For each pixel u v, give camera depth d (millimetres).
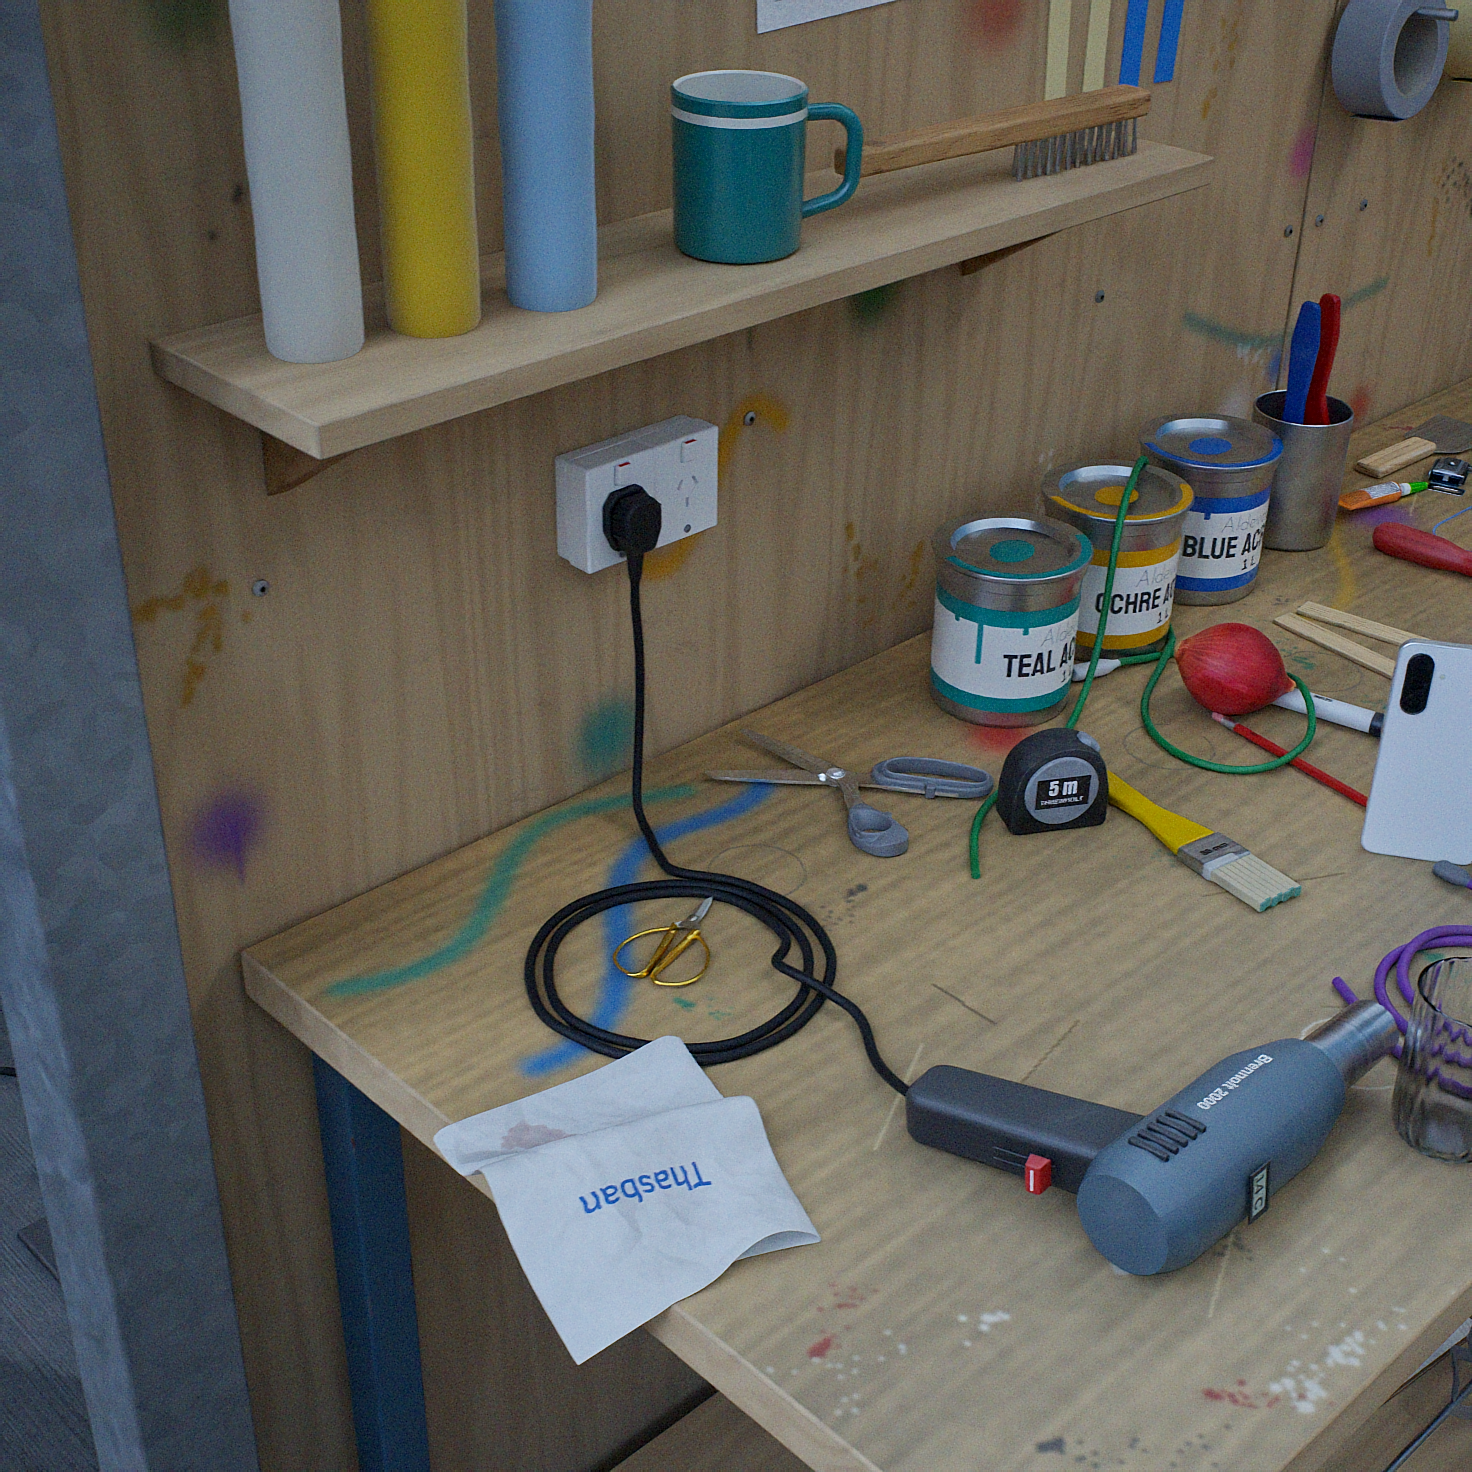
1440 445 2038
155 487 1145
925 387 1588
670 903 1357
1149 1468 972
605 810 1452
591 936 1325
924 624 1708
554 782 1466
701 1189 1121
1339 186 1900
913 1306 1057
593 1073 1205
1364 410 2102
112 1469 1384
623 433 1381
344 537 1251
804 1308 1054
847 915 1349
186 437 1146
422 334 1113
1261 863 1393
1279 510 1815
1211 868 1385
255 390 1045
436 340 1112
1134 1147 1060
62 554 1029
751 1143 1143
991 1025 1254
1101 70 1587
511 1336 1687
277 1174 1423
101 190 1055
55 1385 2148
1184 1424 995
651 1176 1110
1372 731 1553
